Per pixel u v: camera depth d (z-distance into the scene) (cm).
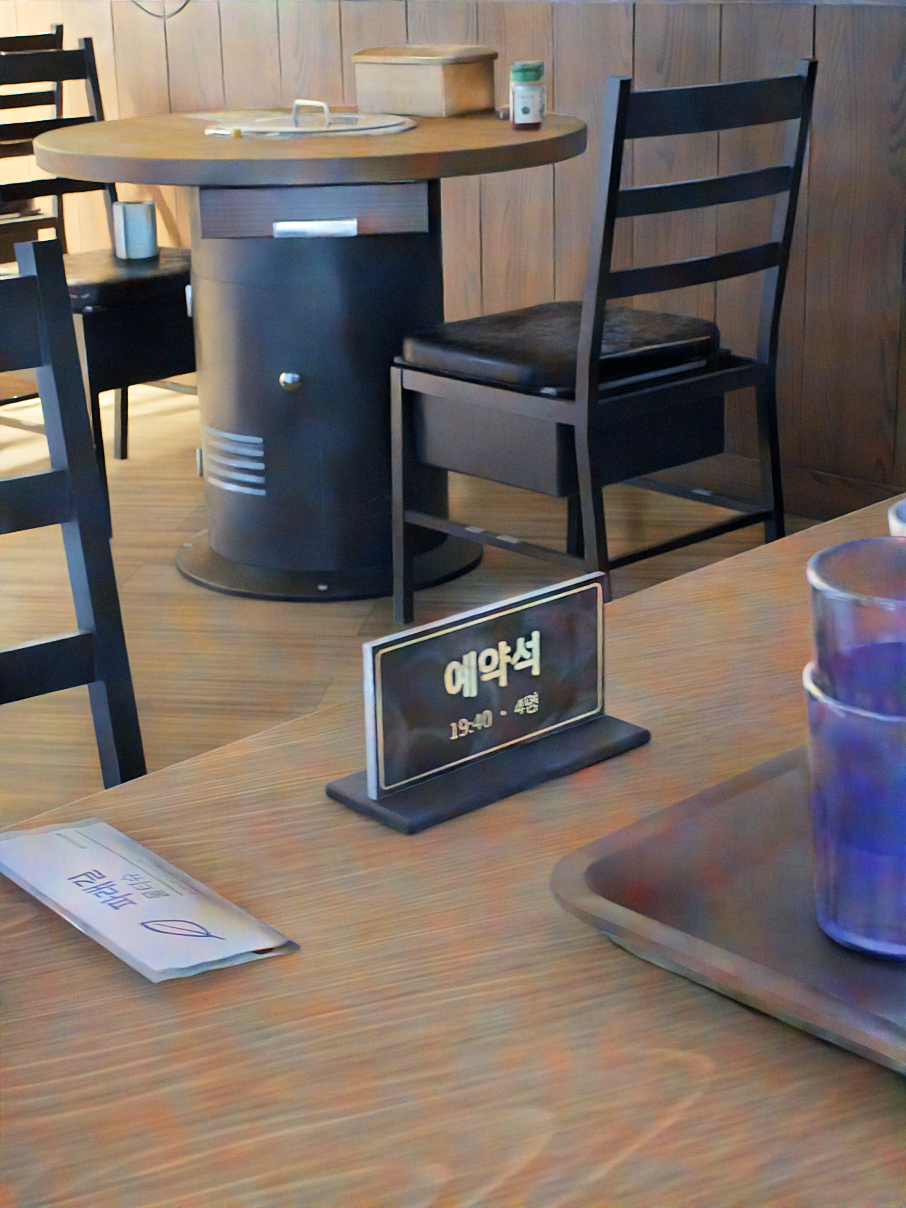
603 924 61.3
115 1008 61.1
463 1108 55.5
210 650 309.3
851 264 350.9
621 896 65.5
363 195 296.4
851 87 342.4
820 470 366.0
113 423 454.8
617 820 73.2
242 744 80.8
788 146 290.5
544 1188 51.9
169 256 383.2
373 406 328.2
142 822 73.9
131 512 384.3
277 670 300.2
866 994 60.3
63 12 490.0
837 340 356.7
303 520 331.9
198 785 77.0
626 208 269.5
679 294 378.8
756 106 278.6
